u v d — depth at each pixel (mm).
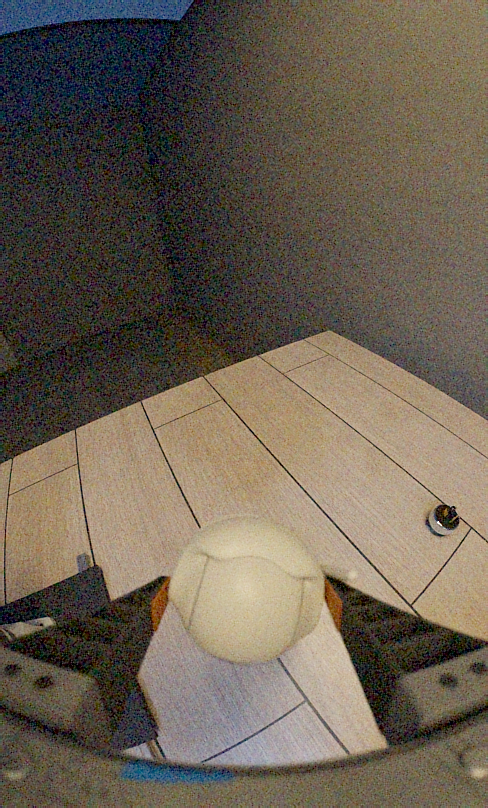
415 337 865
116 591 380
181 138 1581
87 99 1601
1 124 1300
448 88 348
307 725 229
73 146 1871
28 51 900
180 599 89
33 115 1427
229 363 2450
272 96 792
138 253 3025
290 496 516
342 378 808
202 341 2839
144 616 74
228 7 559
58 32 897
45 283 2593
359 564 402
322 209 949
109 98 1704
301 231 1110
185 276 2837
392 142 574
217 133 1222
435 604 330
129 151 2209
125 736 199
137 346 2887
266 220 1277
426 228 649
